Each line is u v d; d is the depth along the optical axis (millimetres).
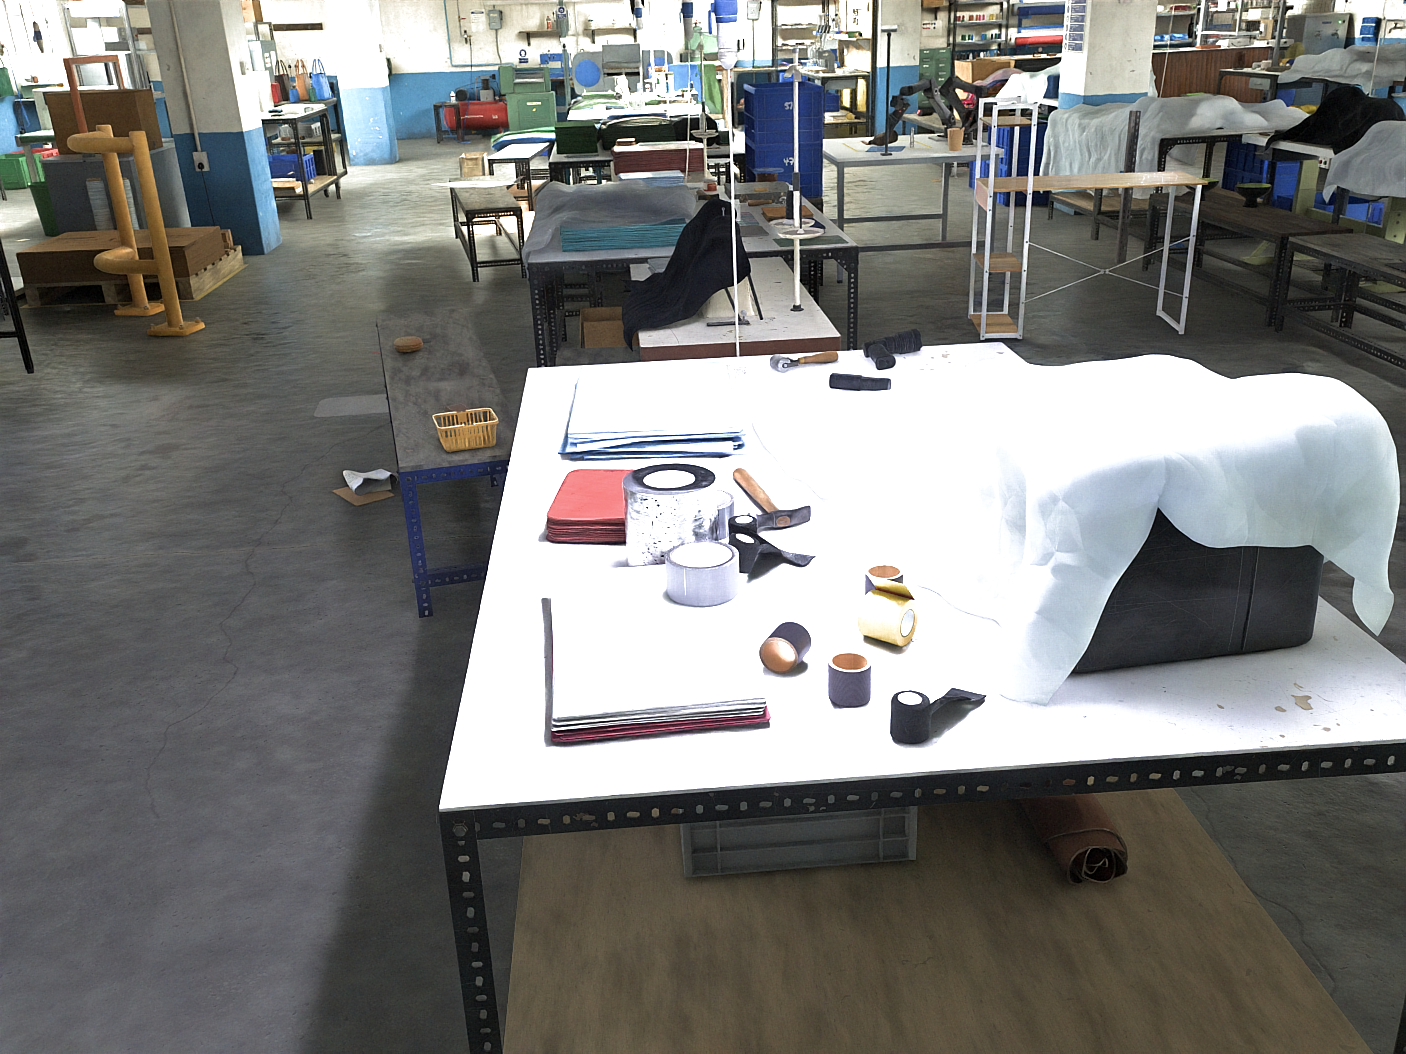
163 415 5540
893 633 1674
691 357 3320
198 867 2541
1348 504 1562
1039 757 1443
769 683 1622
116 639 3509
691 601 1751
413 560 3494
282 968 2260
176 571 3935
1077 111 9015
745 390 2887
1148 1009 1829
